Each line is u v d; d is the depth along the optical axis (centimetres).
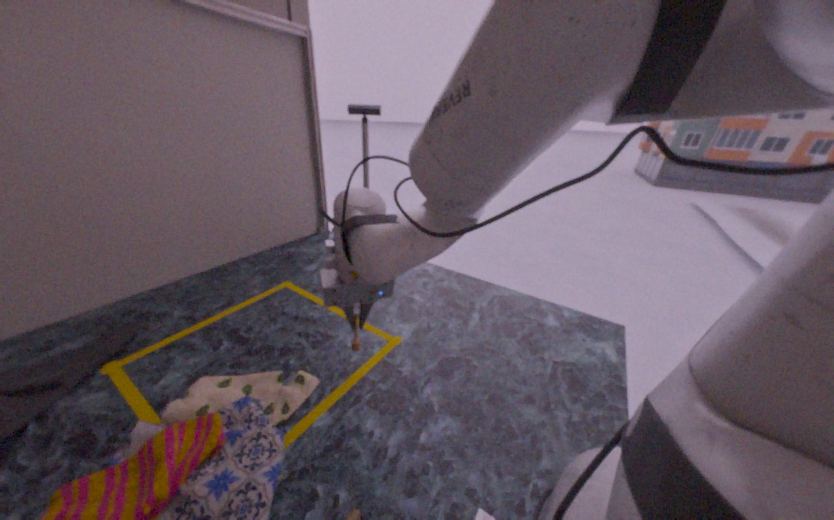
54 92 65.5
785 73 14.1
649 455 10.3
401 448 50.7
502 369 68.0
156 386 60.0
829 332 8.3
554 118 15.7
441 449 50.9
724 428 9.9
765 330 9.8
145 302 85.8
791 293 9.3
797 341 8.9
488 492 45.2
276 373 62.6
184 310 83.2
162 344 70.8
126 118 76.3
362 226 33.7
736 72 15.3
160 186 86.5
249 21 92.0
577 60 13.1
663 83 14.6
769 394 9.4
